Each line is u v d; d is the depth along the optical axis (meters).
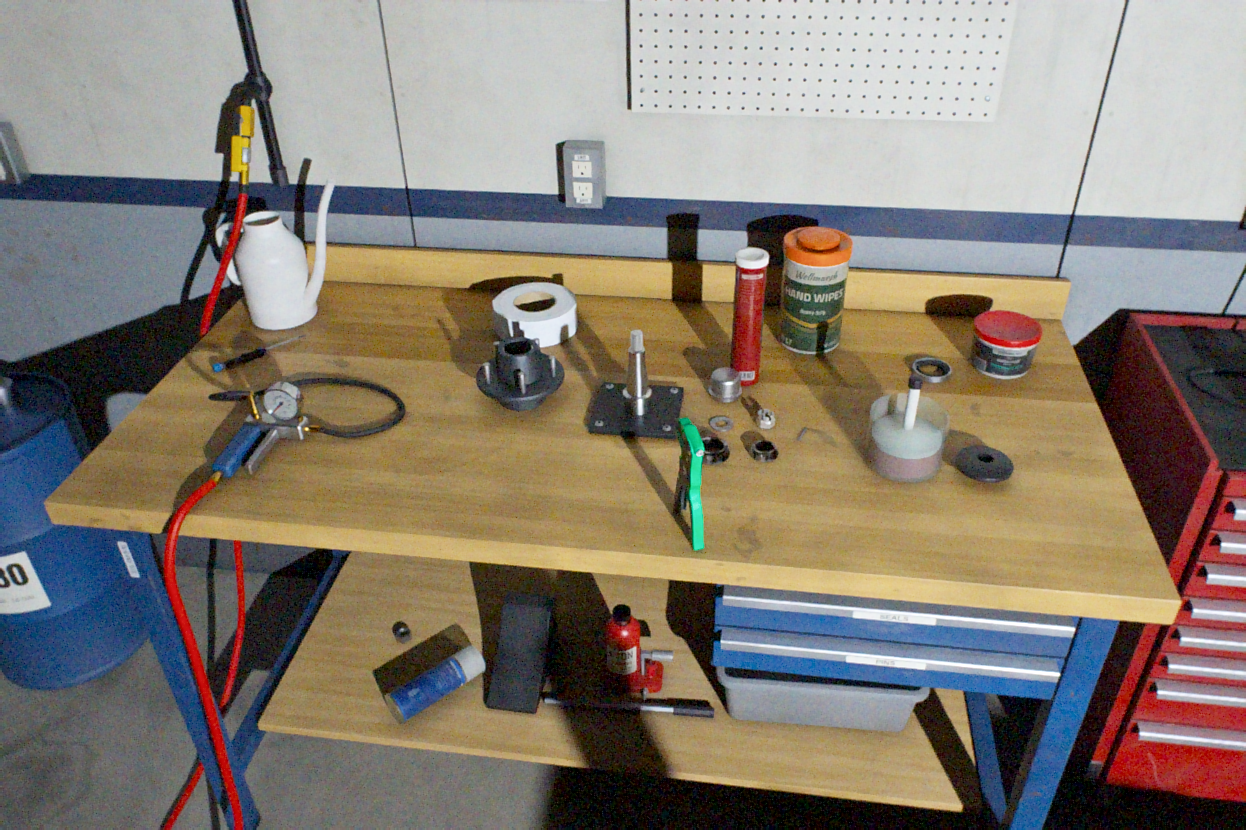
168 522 1.469
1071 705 1.464
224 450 1.538
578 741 1.951
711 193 1.857
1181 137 1.678
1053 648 1.387
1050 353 1.773
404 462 1.548
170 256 2.114
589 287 1.976
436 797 2.081
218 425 1.640
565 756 1.923
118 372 2.319
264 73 1.828
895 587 1.331
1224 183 1.710
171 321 2.212
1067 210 1.776
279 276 1.839
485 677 2.086
